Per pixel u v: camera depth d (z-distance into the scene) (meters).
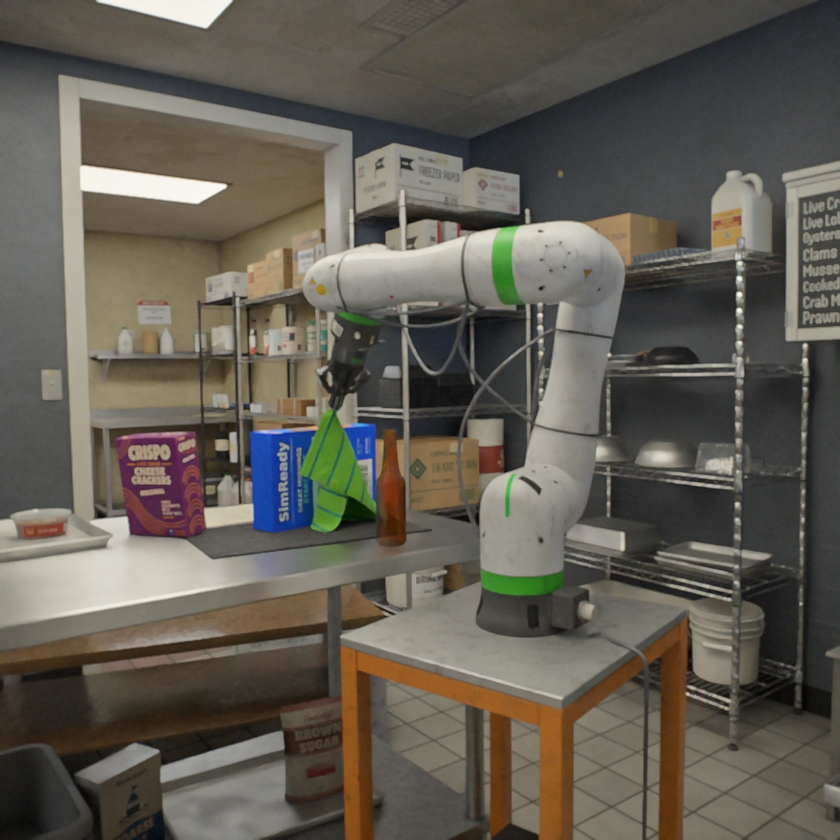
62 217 2.855
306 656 2.847
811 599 2.623
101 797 1.395
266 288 5.244
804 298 2.287
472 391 3.635
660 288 3.071
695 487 2.984
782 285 2.656
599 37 2.753
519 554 1.186
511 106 3.506
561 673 1.038
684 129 2.941
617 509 3.307
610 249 1.202
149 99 3.011
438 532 1.598
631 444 3.229
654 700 2.780
